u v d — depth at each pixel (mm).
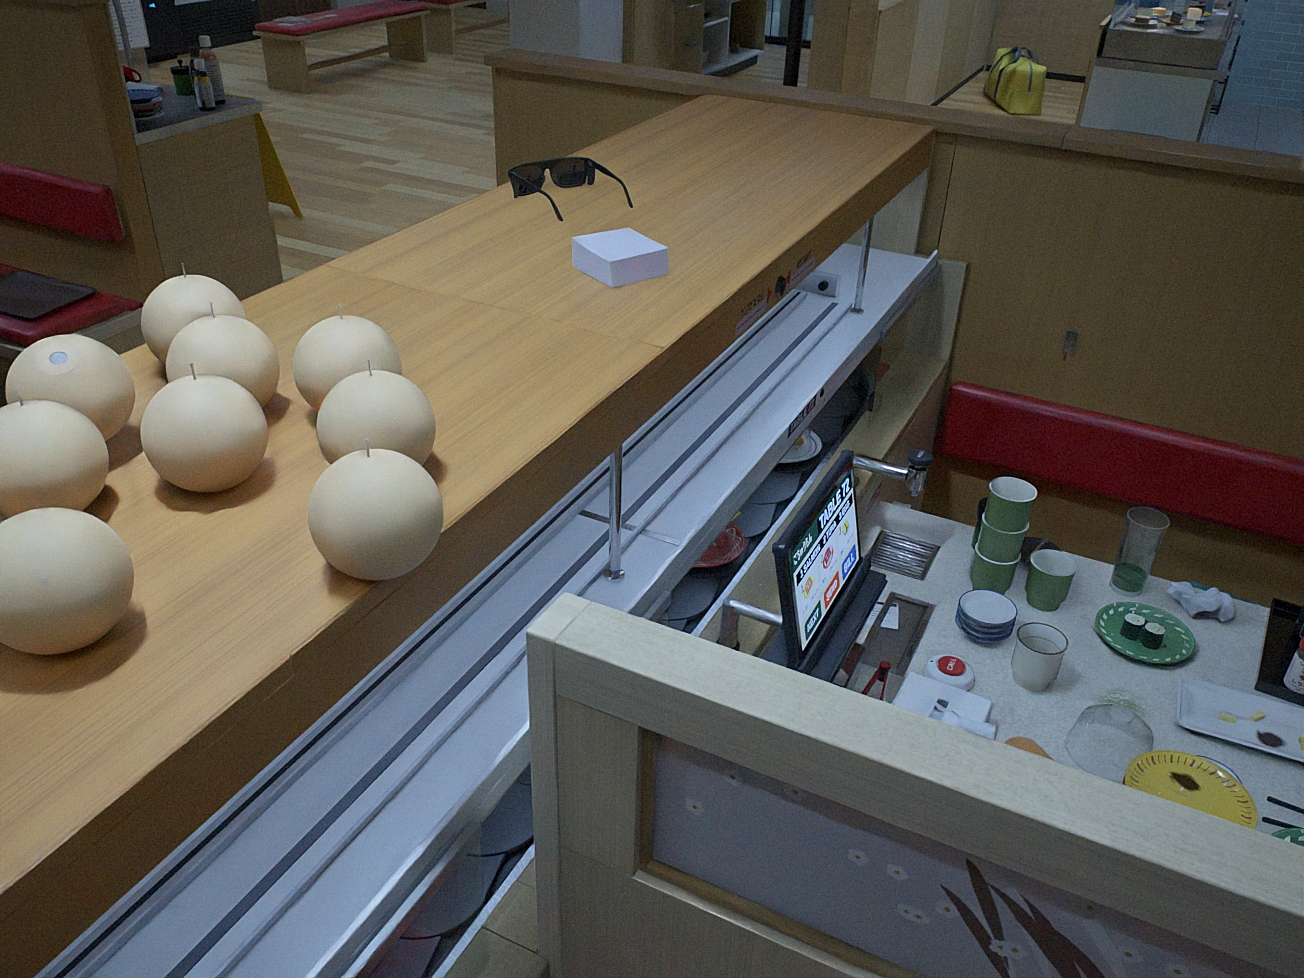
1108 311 2178
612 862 981
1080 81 8905
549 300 1337
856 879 883
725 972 981
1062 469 2318
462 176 6149
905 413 2131
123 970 844
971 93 8433
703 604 1624
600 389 1138
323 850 946
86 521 745
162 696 733
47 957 643
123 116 3274
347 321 1025
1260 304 2047
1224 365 2126
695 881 966
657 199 1694
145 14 8182
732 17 9077
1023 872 763
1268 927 691
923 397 2197
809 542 1299
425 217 5529
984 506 1901
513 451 1024
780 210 1667
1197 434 2211
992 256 2232
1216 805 1321
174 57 8563
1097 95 5314
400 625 889
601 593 1267
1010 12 8895
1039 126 2116
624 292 1367
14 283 3534
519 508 1019
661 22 7330
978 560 1797
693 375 1328
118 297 3574
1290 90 8294
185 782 709
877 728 803
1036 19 8833
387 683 1109
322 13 8009
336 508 794
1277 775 1504
